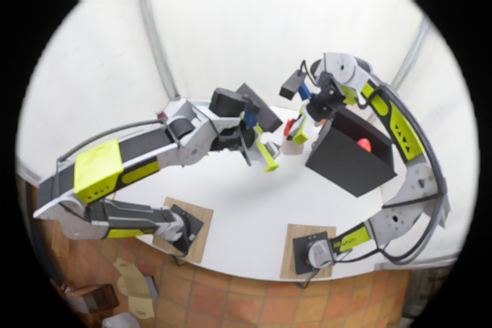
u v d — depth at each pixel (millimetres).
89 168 100
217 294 792
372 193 533
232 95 210
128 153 141
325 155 485
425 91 220
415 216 75
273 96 760
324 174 563
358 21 265
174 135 186
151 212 282
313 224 479
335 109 249
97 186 99
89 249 747
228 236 459
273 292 809
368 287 685
